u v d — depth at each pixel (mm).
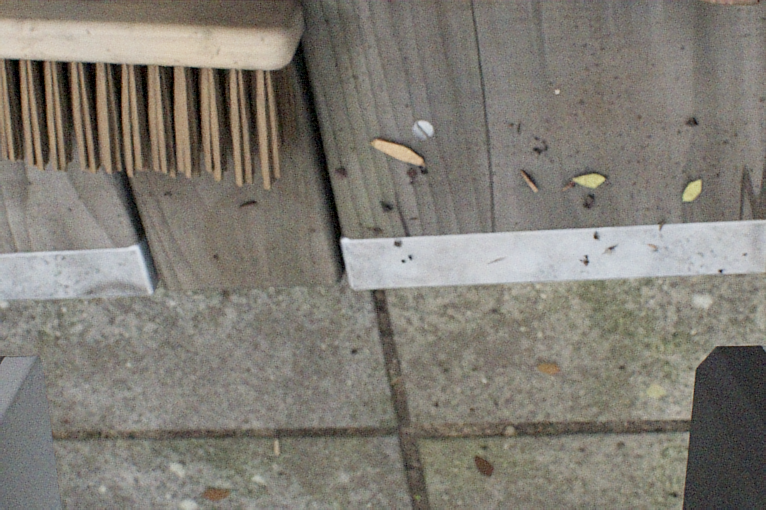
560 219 561
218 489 1824
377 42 532
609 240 562
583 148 542
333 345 1663
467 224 570
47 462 137
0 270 622
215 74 517
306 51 540
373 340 1650
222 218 588
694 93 522
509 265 577
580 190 553
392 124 550
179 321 1682
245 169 536
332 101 549
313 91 549
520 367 1638
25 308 1711
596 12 511
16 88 549
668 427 1657
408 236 578
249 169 534
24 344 1743
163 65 519
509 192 558
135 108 527
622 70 522
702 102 524
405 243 579
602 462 1694
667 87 523
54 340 1731
